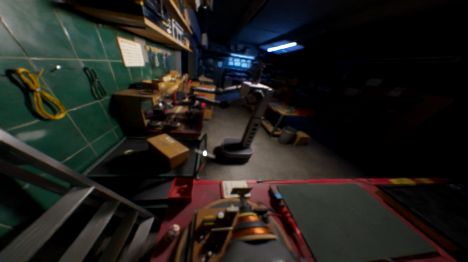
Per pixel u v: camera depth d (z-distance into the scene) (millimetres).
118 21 679
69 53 560
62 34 527
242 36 5258
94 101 711
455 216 631
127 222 736
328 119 3431
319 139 2870
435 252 530
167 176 715
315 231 540
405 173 2098
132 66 1006
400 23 2526
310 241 505
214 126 2804
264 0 1943
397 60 2554
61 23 521
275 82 3647
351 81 5752
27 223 482
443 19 2200
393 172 2082
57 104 517
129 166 753
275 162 1937
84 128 669
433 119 3229
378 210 667
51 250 575
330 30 2847
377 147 2868
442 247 551
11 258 348
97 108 735
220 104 1204
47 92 499
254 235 306
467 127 2800
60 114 535
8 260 344
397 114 2662
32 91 456
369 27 2883
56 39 509
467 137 2799
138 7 597
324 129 3487
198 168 731
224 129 2732
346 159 2260
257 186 721
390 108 2773
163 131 1056
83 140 671
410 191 750
